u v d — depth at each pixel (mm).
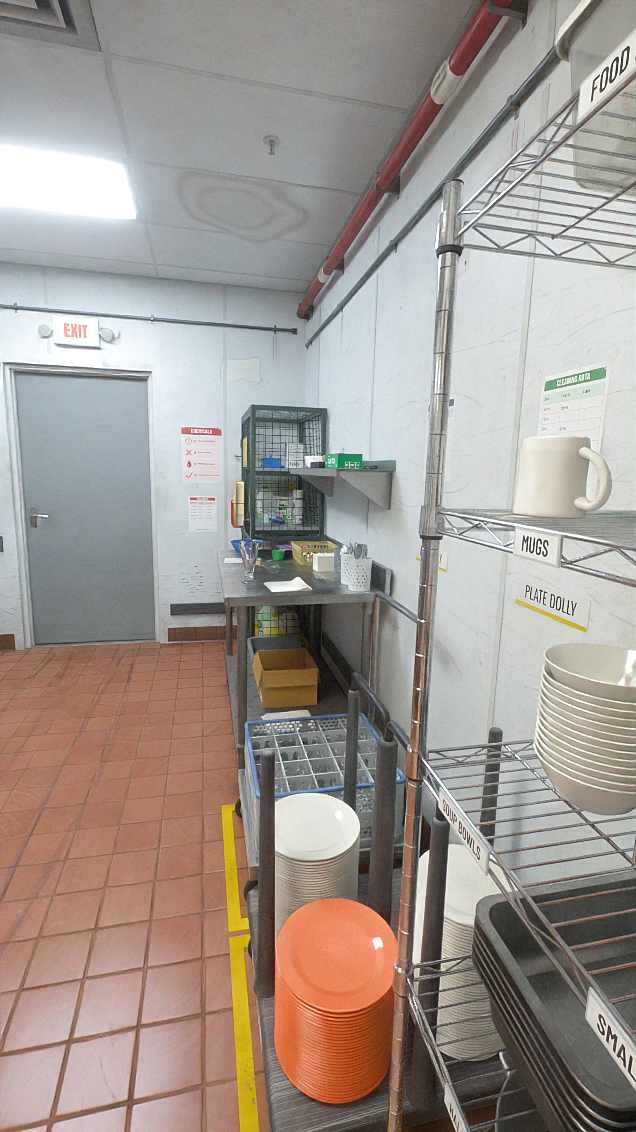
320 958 1078
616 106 1009
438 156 1758
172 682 3431
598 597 1074
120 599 4158
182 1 1504
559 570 1190
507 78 1362
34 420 3799
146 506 4076
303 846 1289
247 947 1544
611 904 793
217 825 2068
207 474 4028
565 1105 550
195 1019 1339
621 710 570
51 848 1922
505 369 1390
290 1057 1027
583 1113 532
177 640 4196
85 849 1921
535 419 1268
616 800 594
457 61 1439
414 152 1952
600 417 1059
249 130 2069
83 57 1721
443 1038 1085
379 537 2402
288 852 1253
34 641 4067
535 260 1259
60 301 3609
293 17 1548
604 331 1047
